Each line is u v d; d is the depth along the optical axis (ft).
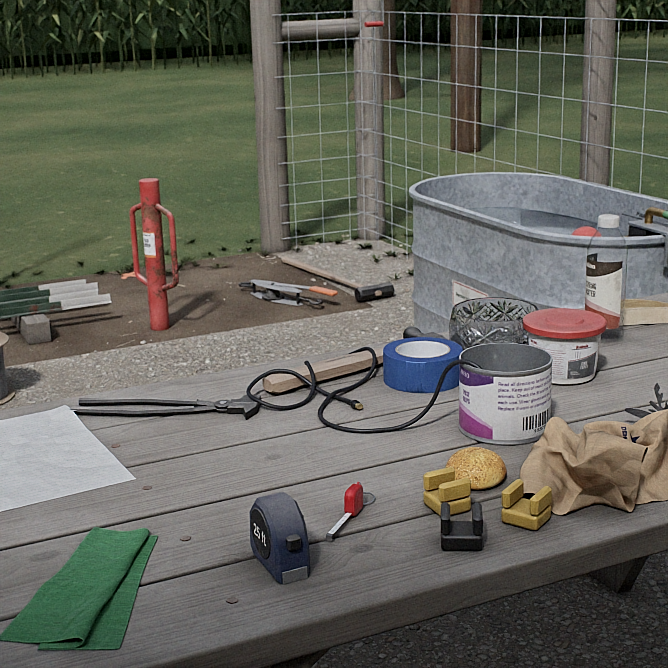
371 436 4.969
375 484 4.505
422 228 13.063
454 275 12.560
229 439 4.987
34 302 15.116
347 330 14.697
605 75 13.512
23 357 14.039
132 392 5.600
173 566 3.925
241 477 4.603
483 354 5.104
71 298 15.311
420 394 5.447
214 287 16.943
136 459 4.809
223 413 5.286
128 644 3.471
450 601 3.789
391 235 19.786
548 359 4.948
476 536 3.942
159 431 5.099
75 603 3.685
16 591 3.795
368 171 19.304
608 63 13.488
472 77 28.161
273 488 4.516
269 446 4.897
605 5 13.270
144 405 5.424
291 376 5.514
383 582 3.779
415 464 4.677
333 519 4.227
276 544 3.757
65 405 5.414
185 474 4.647
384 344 6.205
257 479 4.580
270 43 17.961
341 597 3.696
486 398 4.797
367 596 3.697
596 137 13.721
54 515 4.325
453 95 28.490
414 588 3.736
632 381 5.527
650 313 6.390
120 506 4.382
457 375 5.519
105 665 3.368
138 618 3.611
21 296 15.441
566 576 3.984
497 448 4.808
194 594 3.741
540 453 4.335
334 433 5.014
